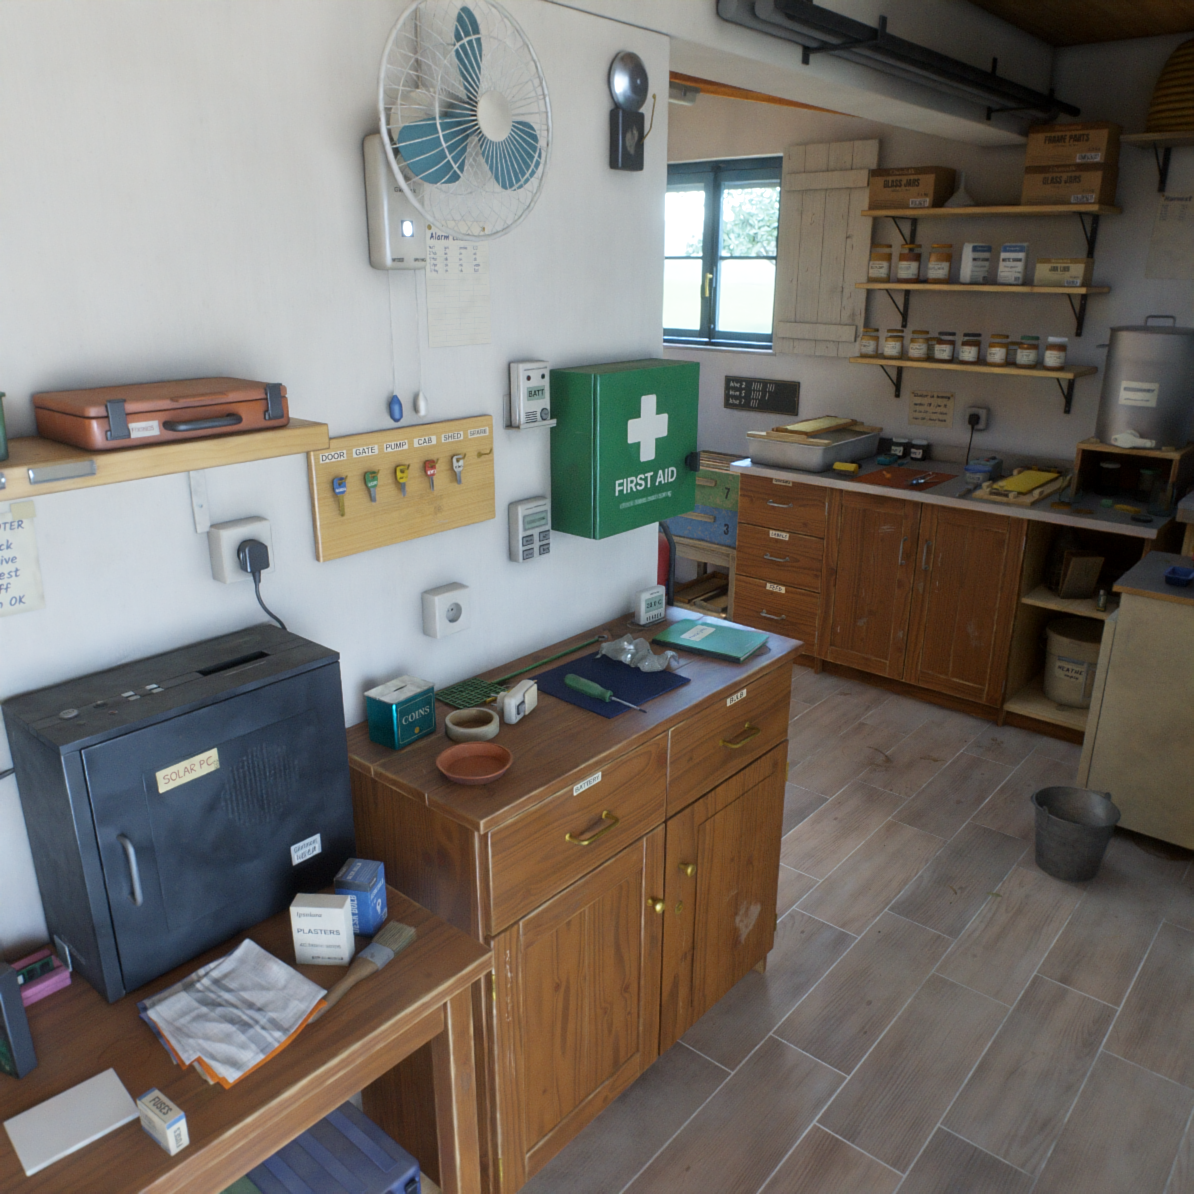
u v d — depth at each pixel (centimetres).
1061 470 388.0
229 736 134.0
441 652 189.5
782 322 458.0
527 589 204.5
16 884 136.4
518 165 151.1
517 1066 168.5
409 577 179.4
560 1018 176.8
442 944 141.6
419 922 146.3
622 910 185.1
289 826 144.8
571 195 190.3
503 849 153.5
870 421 448.8
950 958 249.5
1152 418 341.8
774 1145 196.2
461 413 180.6
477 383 182.1
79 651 136.4
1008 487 362.7
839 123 424.9
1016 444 409.2
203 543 147.2
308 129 146.0
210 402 123.7
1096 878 282.2
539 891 162.9
